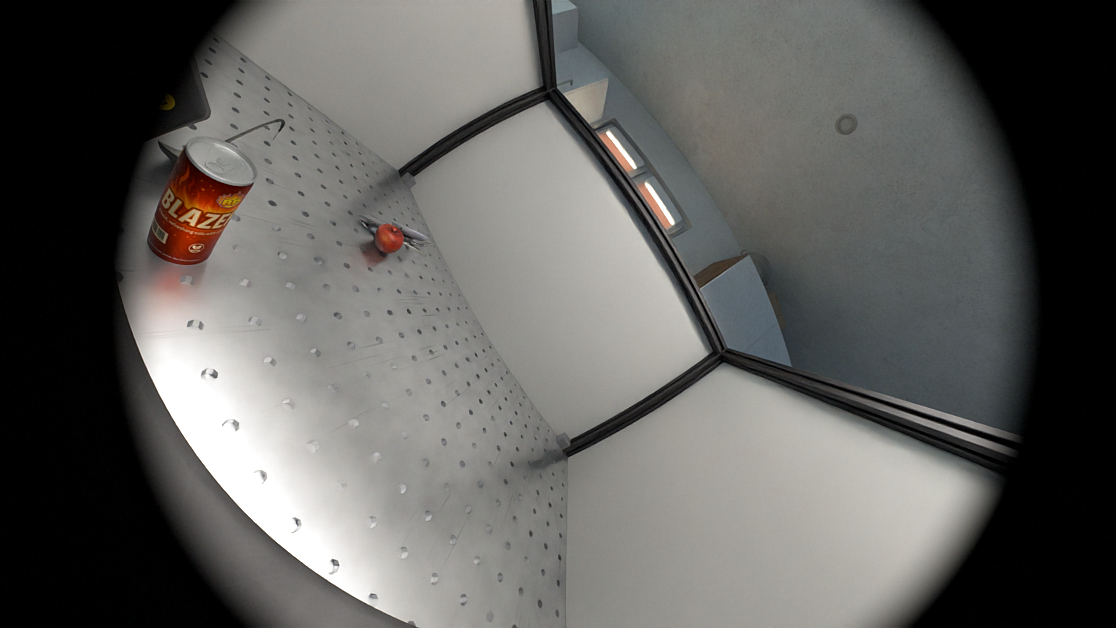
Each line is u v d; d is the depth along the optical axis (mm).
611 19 890
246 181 75
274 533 57
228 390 74
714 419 458
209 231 66
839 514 142
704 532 240
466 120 573
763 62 522
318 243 219
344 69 236
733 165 1031
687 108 1026
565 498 458
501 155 632
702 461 372
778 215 954
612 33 980
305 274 186
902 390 568
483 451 339
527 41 406
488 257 644
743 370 543
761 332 1042
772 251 1124
